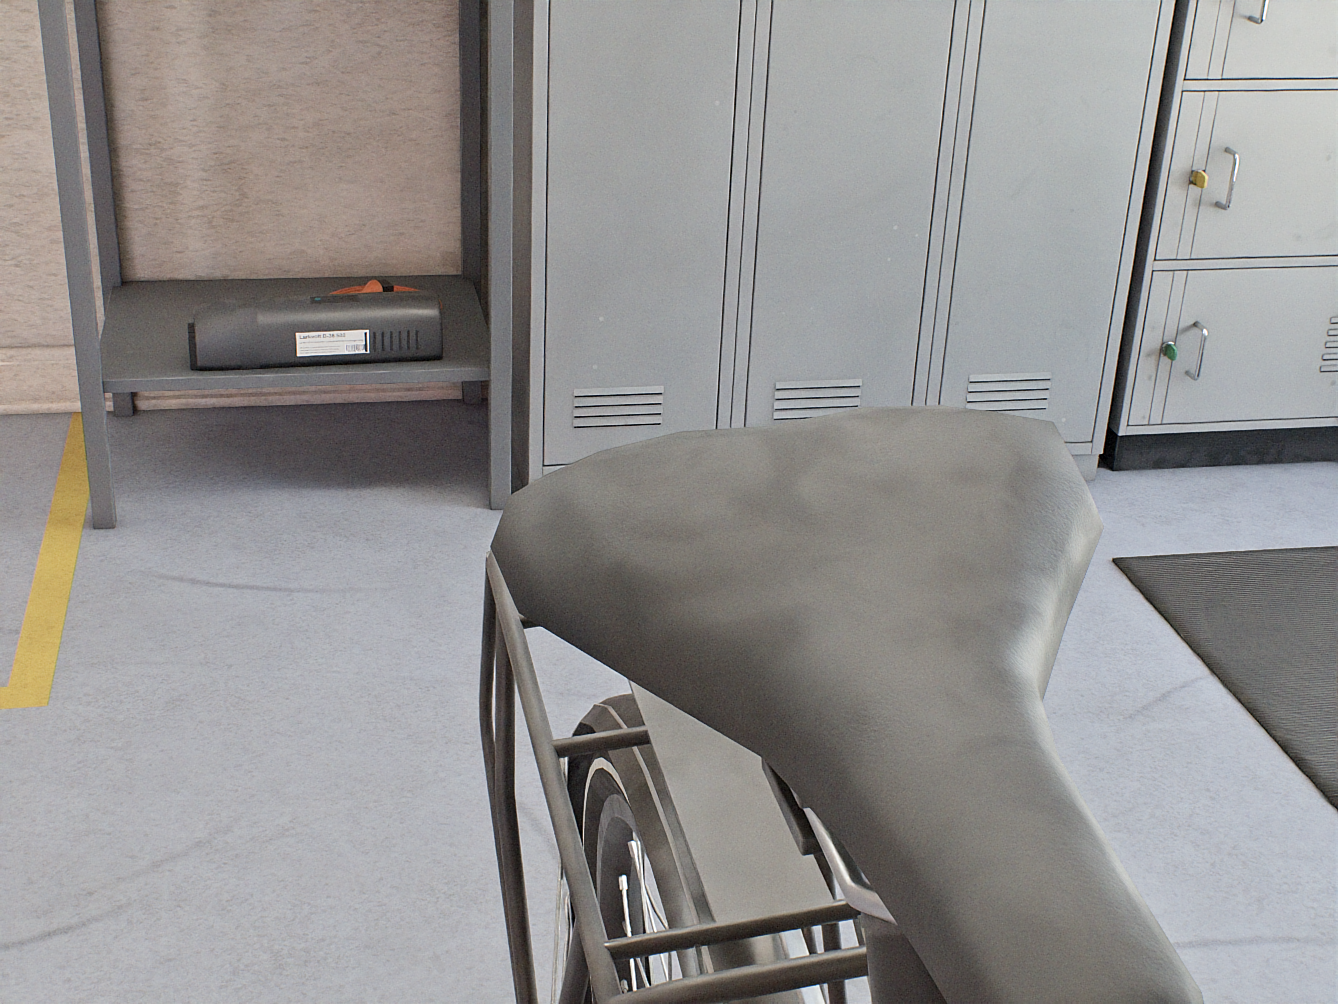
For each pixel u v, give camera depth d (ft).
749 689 1.490
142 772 6.774
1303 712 7.470
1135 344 9.160
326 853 6.376
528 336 8.585
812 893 2.186
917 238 8.686
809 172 8.440
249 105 9.327
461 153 9.494
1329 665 7.827
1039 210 8.747
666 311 8.596
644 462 1.731
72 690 7.264
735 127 8.281
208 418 9.749
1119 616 8.175
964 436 1.761
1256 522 9.119
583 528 1.666
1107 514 9.132
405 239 9.780
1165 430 9.418
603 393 8.701
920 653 1.482
